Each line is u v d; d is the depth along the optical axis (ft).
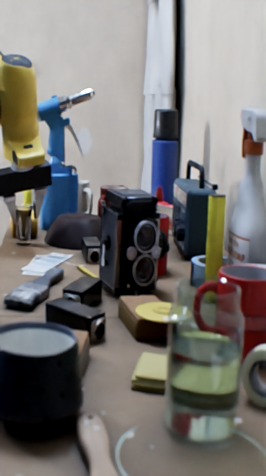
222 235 3.317
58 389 1.920
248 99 4.353
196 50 5.912
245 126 3.240
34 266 4.001
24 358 1.892
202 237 4.230
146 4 8.566
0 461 1.802
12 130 4.246
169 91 6.427
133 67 8.703
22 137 4.250
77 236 4.540
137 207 3.313
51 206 5.149
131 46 8.655
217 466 1.793
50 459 1.820
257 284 2.440
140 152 8.897
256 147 3.158
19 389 1.899
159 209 5.146
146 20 8.601
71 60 8.673
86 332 2.574
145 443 1.918
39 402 1.898
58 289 3.537
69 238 4.547
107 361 2.545
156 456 1.845
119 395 2.243
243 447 1.896
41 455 1.840
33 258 4.243
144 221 3.267
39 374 1.893
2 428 1.991
